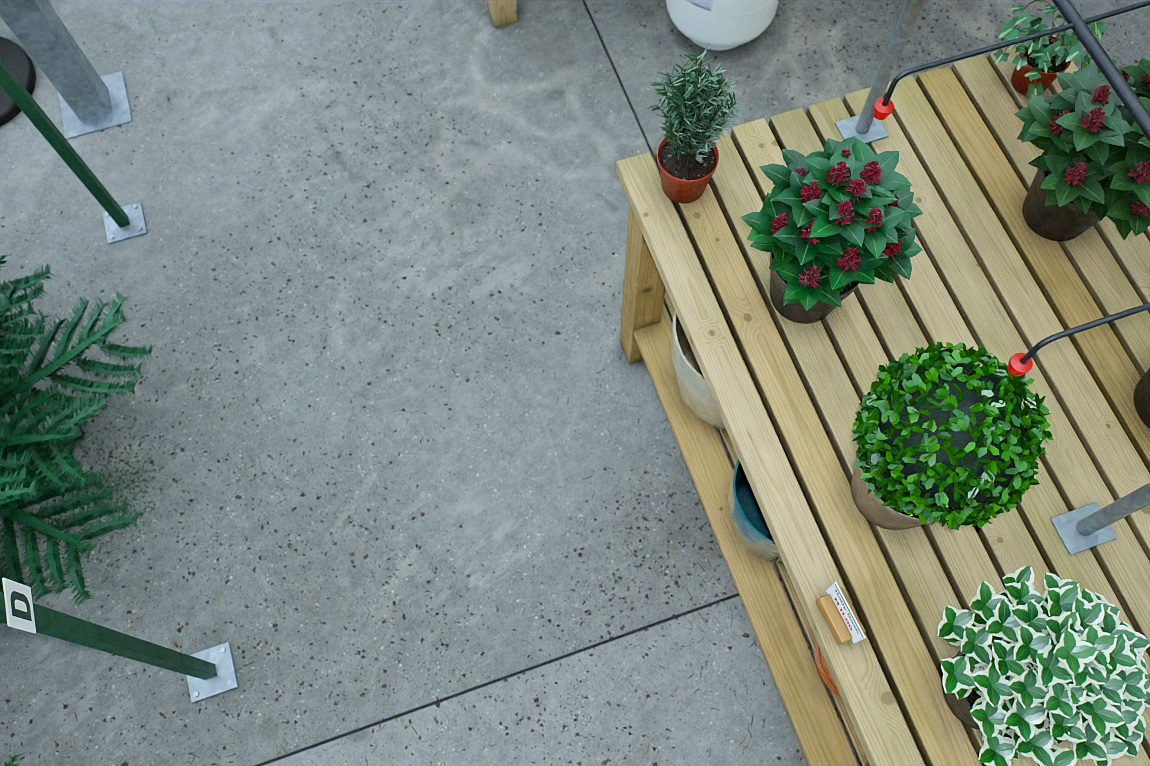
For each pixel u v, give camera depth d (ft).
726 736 6.691
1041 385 5.135
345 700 6.785
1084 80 4.722
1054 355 5.202
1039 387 5.131
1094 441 5.015
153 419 7.594
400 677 6.844
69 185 8.430
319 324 7.910
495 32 9.076
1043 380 5.146
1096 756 3.608
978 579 4.741
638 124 8.690
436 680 6.836
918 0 4.769
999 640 3.892
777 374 5.162
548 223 8.276
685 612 7.032
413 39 9.045
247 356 7.801
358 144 8.591
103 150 8.571
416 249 8.179
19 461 5.905
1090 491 4.912
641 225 5.572
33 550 6.504
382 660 6.889
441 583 7.098
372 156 8.542
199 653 6.893
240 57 8.967
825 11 9.168
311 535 7.237
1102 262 5.421
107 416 7.604
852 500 4.895
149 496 7.354
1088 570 4.758
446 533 7.241
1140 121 3.616
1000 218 5.570
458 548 7.198
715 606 7.032
